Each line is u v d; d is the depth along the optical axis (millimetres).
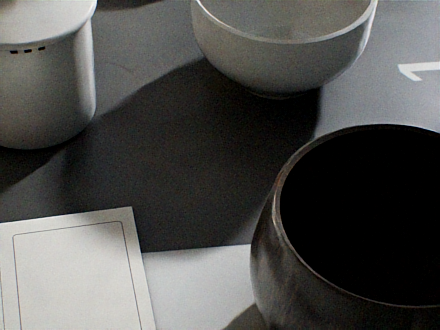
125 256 492
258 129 557
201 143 548
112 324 465
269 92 552
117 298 475
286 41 517
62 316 468
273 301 419
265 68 530
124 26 615
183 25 616
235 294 481
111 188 525
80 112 541
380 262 487
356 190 488
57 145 545
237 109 567
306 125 559
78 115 540
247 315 473
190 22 618
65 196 521
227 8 594
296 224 480
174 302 477
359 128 454
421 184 482
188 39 607
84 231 502
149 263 493
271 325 426
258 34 600
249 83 544
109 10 625
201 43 549
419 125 561
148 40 606
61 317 467
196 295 480
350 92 578
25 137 534
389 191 488
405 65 595
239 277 488
